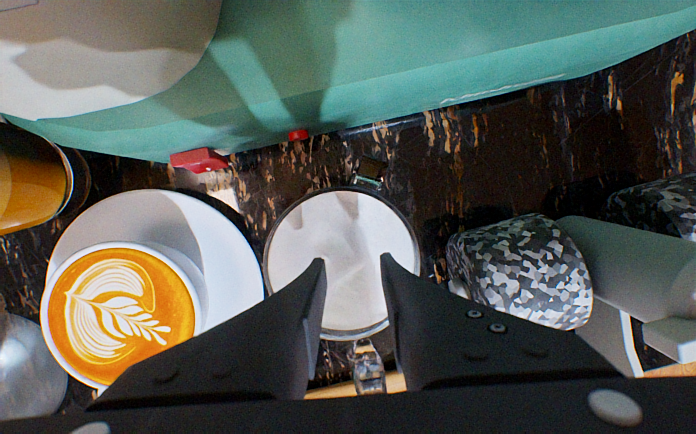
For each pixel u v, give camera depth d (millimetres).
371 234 175
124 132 175
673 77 282
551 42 179
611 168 287
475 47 176
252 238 281
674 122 285
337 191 172
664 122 285
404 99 194
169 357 78
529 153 283
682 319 158
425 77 181
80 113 171
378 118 235
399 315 93
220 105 174
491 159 282
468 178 283
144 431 52
